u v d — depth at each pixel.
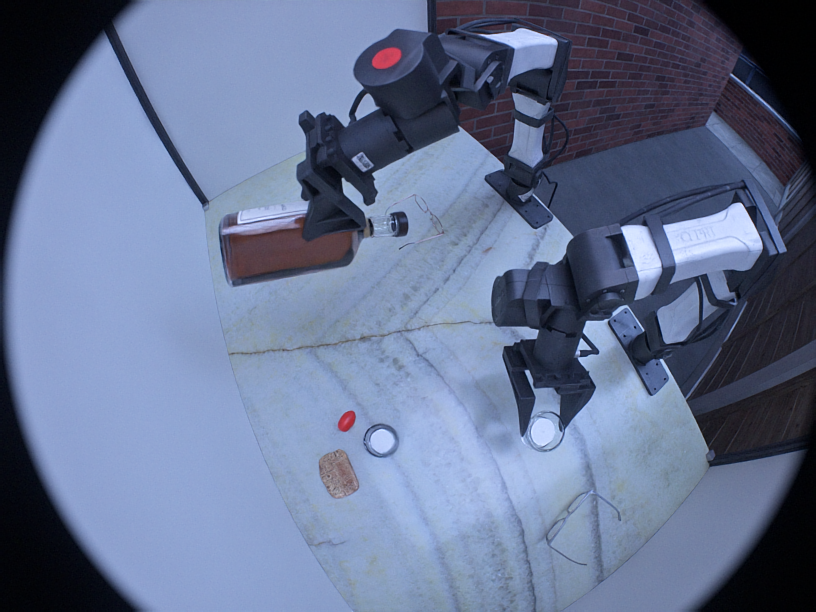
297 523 0.472
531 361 0.401
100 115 0.270
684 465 0.465
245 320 0.655
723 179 2.022
